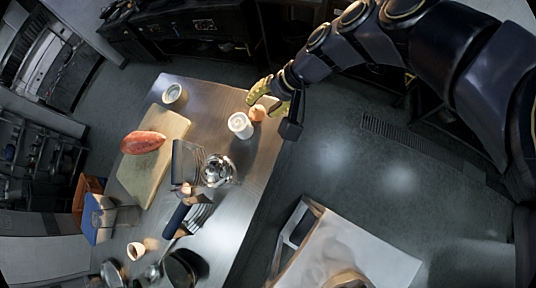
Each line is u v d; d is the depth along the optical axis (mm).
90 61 2310
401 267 305
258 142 458
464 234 849
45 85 1602
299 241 932
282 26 1143
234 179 396
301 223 964
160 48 1679
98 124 1912
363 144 1292
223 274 363
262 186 422
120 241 421
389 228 1059
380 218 1098
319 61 170
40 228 500
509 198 726
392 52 90
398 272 303
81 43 1901
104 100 2062
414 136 1247
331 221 380
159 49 1682
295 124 185
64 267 620
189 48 1699
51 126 1225
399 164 1192
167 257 354
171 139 488
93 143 1815
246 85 1621
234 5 803
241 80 1650
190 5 897
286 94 235
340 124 1371
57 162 1220
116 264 388
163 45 1786
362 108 1385
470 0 398
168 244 383
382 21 75
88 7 1088
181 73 1839
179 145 347
